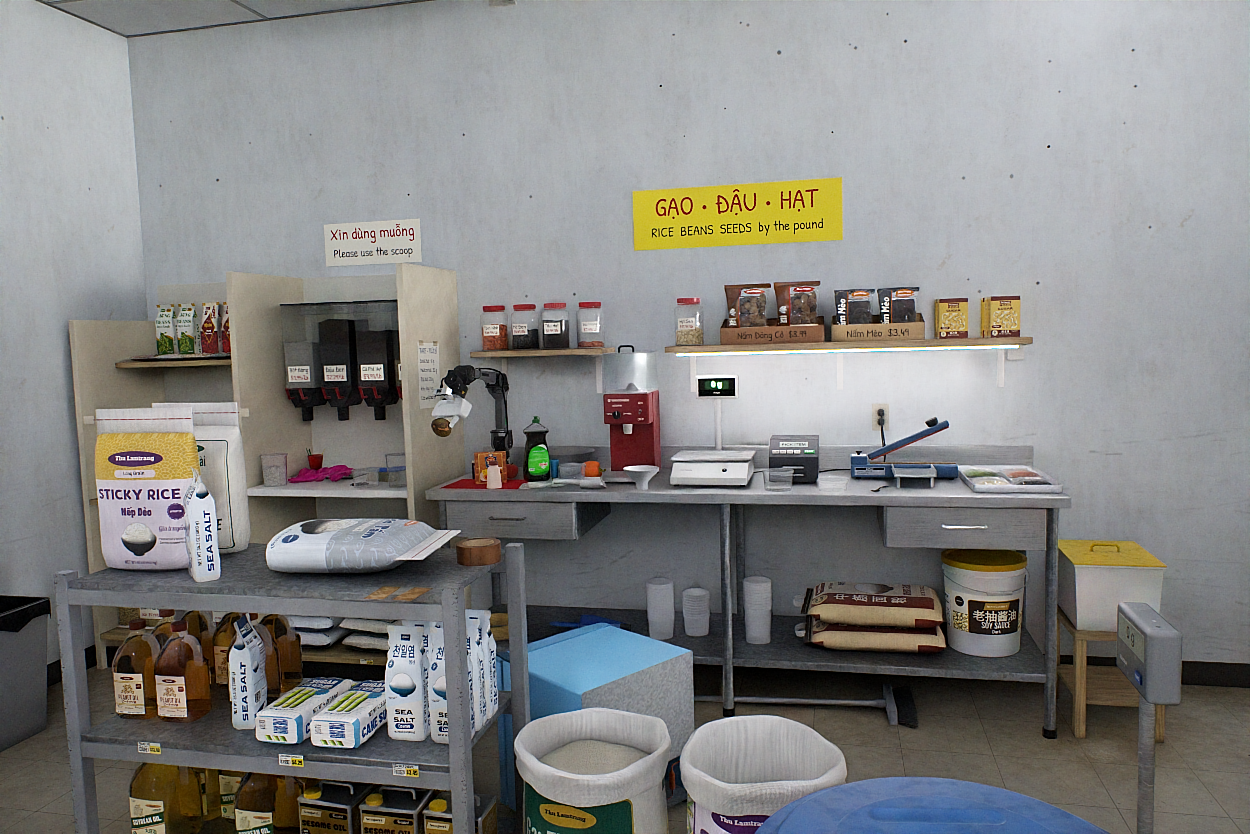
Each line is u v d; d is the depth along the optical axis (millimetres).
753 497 3358
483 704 2299
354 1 4127
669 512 4105
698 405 4030
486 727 2315
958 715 3453
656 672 2732
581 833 2087
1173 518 3635
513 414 4232
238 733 2304
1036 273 3667
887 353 3827
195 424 2537
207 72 4430
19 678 3445
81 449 4139
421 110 4198
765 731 2323
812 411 3919
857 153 3780
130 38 4509
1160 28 3488
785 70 3815
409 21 4171
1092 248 3612
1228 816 2698
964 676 3293
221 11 4198
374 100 4246
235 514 2501
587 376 4134
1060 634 3773
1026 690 3669
